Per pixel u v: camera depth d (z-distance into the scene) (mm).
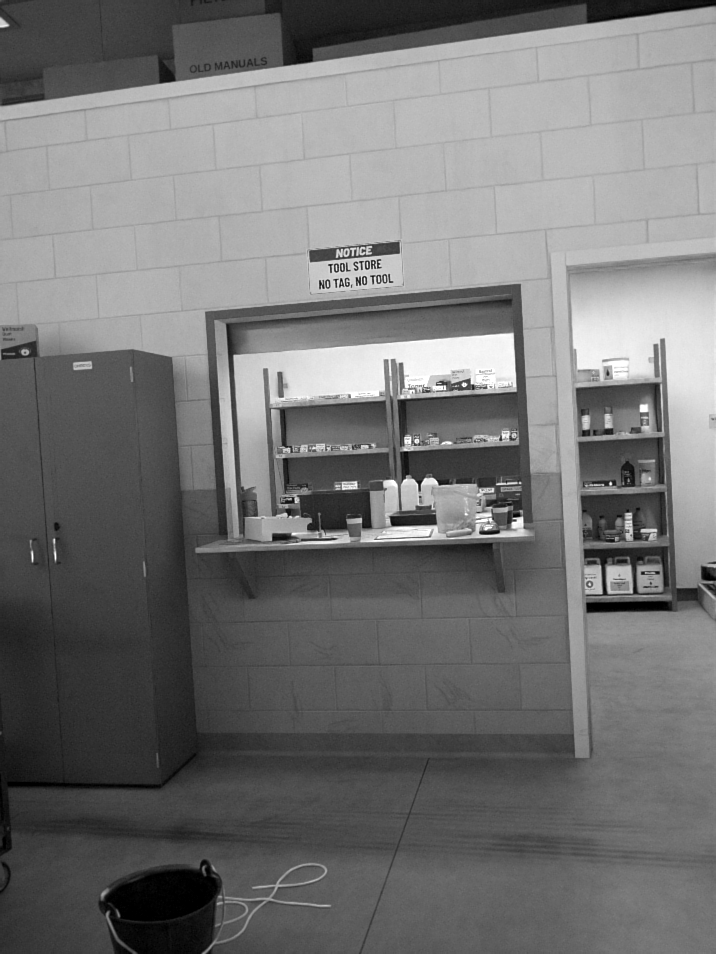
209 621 4212
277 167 4049
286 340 4293
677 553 7259
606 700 4723
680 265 7151
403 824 3342
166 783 3898
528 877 2887
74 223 4245
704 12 3679
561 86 3804
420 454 7611
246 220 4088
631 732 4205
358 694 4094
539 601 3922
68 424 3811
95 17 6870
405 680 4051
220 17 4676
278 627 4151
